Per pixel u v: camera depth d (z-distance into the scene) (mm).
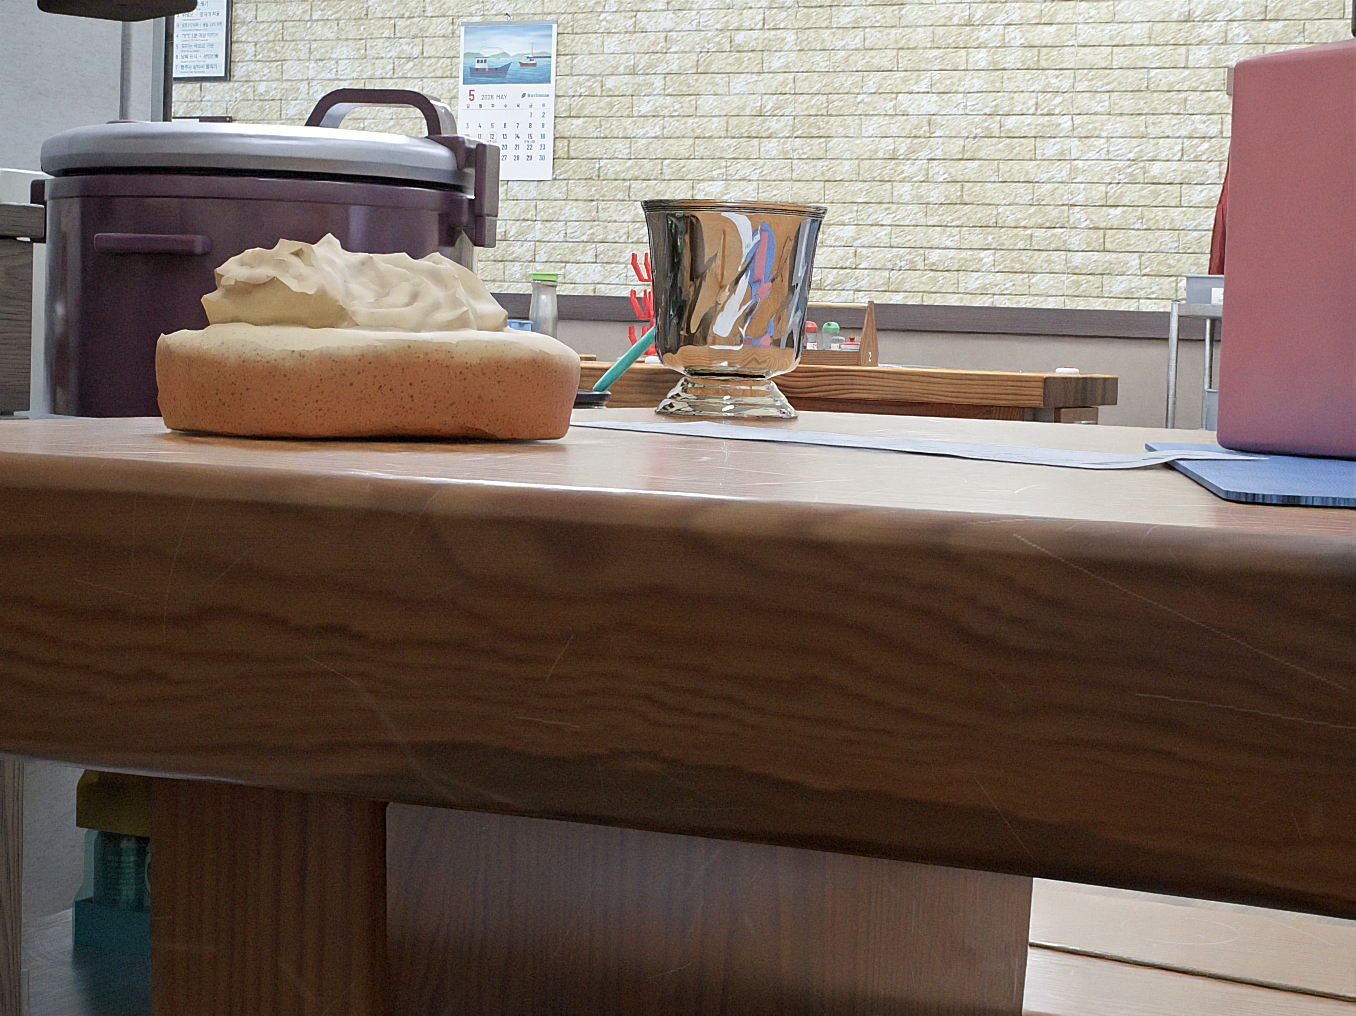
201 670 558
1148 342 7319
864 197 7672
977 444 819
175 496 552
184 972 624
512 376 711
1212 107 7207
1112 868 489
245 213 2228
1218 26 7188
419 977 622
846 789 506
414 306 717
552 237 8133
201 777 572
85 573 564
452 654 531
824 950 881
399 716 543
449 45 8263
